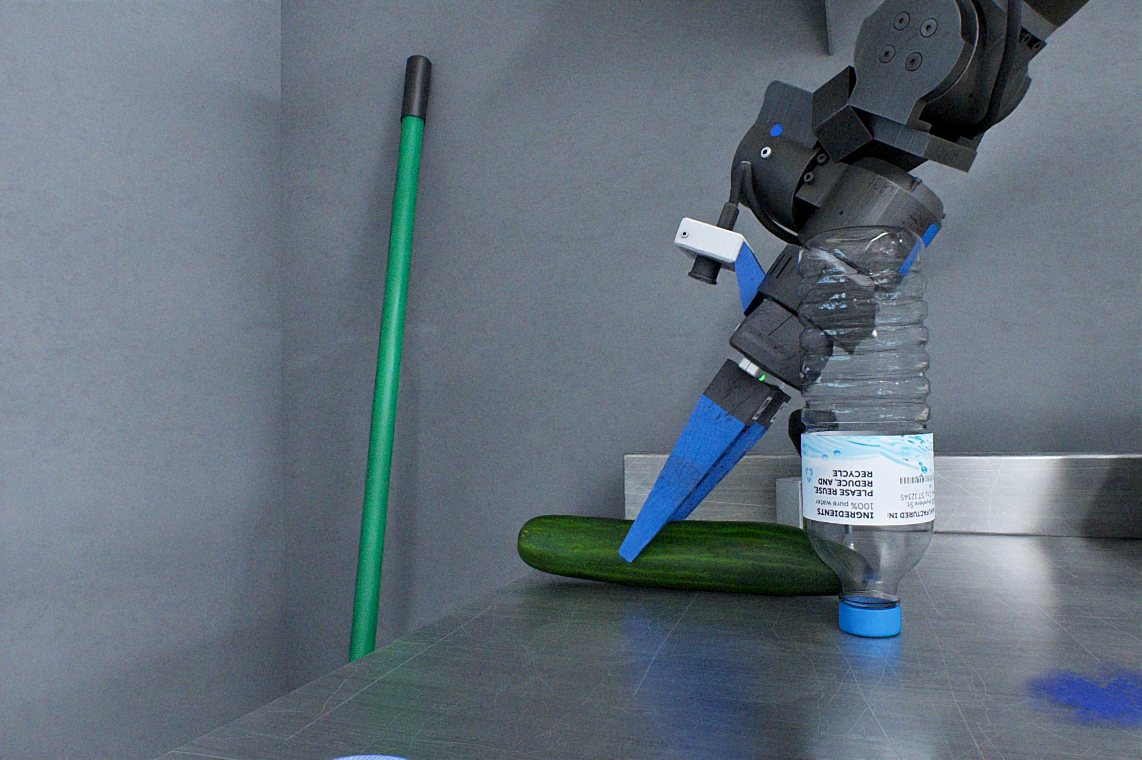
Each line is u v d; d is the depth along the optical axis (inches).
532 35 30.40
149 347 27.88
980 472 23.45
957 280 25.19
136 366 27.36
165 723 27.94
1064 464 22.69
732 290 27.64
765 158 17.68
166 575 28.25
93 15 25.99
